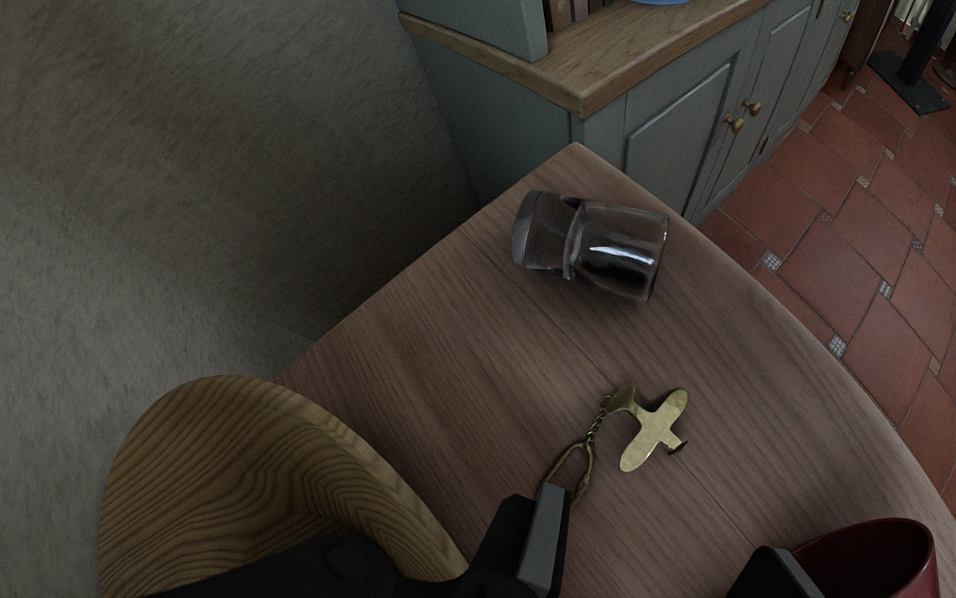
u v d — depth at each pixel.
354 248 0.705
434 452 0.179
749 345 0.163
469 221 0.234
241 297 0.597
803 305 0.835
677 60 0.313
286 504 0.166
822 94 1.108
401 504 0.099
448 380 0.194
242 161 0.442
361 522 0.147
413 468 0.177
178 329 0.402
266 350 0.594
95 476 0.173
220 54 0.327
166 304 0.406
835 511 0.115
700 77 0.366
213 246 0.495
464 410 0.185
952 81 0.907
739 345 0.164
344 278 0.744
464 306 0.210
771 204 0.980
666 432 0.147
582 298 0.196
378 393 0.199
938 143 0.859
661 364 0.171
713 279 0.182
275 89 0.405
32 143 0.211
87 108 0.248
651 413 0.154
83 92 0.233
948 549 0.071
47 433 0.149
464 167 0.715
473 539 0.156
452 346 0.201
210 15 0.287
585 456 0.162
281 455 0.150
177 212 0.419
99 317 0.274
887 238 0.817
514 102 0.369
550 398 0.178
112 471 0.127
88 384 0.218
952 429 0.517
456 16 0.325
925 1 0.834
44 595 0.072
